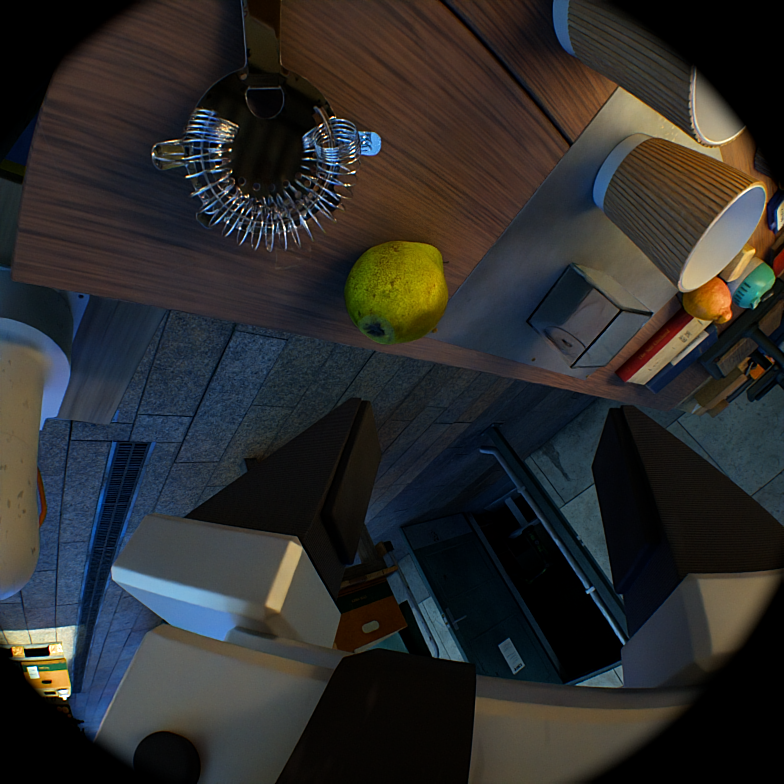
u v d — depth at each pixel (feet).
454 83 0.699
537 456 13.710
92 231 0.629
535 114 0.817
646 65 0.518
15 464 0.806
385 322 0.792
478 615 12.413
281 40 0.542
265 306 0.912
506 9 0.620
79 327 1.306
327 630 0.205
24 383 0.953
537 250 1.170
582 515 12.356
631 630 0.182
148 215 0.654
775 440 8.697
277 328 0.976
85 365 1.427
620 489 0.202
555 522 8.679
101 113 0.510
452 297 1.168
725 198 0.739
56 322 1.102
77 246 0.634
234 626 0.171
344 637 5.125
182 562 0.173
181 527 0.188
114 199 0.609
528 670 11.729
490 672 11.033
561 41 0.692
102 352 1.422
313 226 0.812
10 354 0.956
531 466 13.840
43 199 0.554
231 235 0.751
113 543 6.699
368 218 0.853
